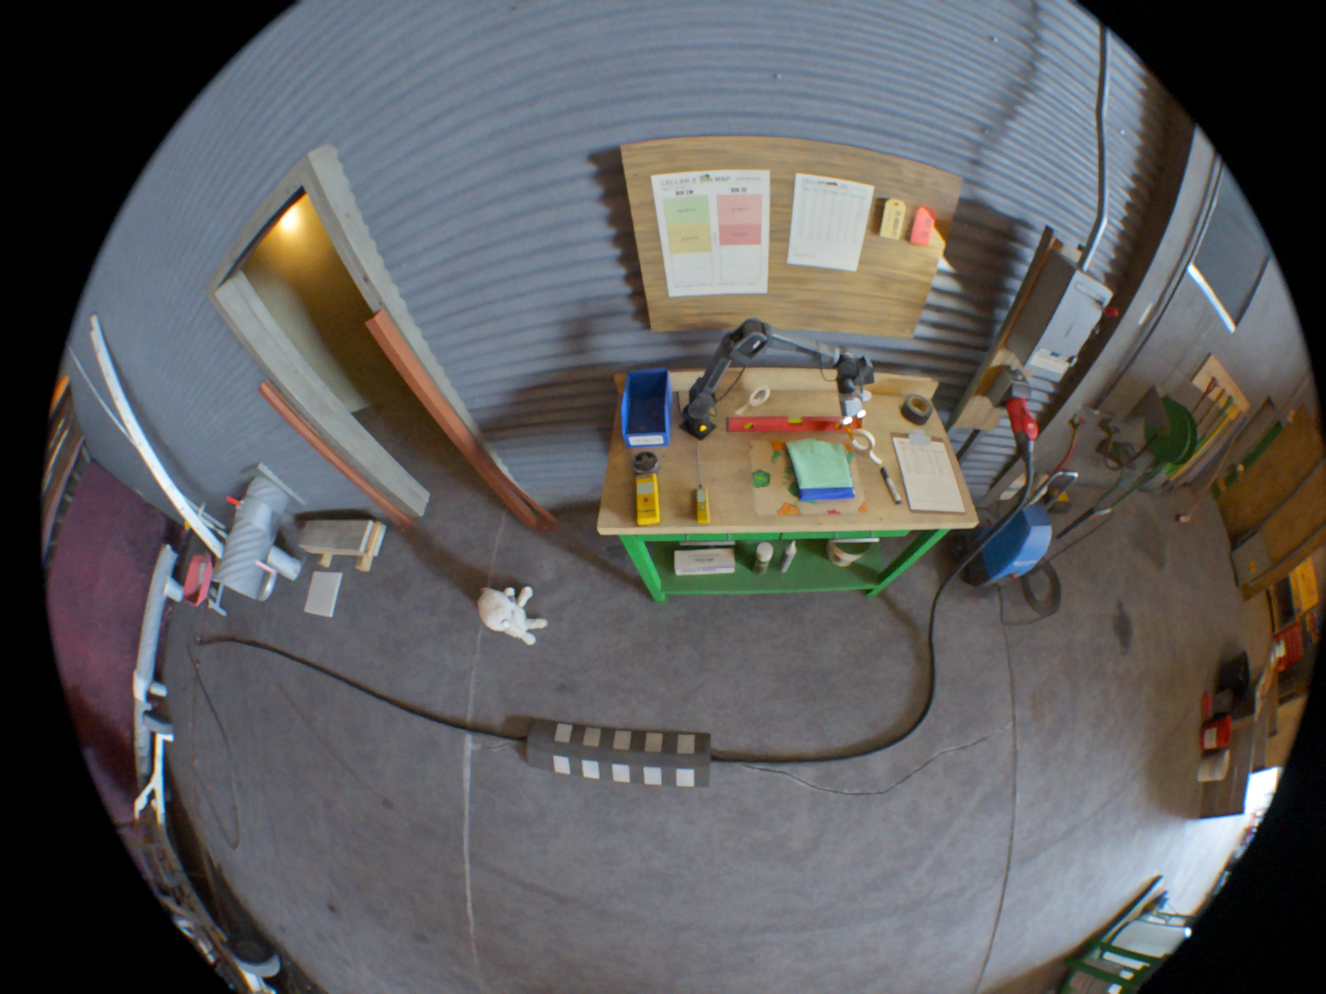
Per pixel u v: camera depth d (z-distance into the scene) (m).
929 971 0.670
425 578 2.037
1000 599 1.557
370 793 1.365
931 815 1.209
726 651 1.734
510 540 2.112
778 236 0.815
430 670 1.758
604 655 1.767
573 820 1.380
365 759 1.472
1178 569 1.365
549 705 1.660
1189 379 0.659
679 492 1.100
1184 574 1.316
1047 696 1.343
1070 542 1.742
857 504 1.034
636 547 1.278
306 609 1.977
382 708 1.640
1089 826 0.809
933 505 1.006
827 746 1.472
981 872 0.954
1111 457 1.395
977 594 1.705
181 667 1.594
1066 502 1.781
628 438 1.152
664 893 1.183
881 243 0.777
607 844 1.320
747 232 0.813
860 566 1.692
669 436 1.191
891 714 1.497
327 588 2.052
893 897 1.020
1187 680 0.890
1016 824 1.037
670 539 1.213
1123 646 1.306
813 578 1.689
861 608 1.762
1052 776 1.103
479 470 1.612
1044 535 1.258
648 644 1.779
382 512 2.231
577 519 2.138
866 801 1.314
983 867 0.967
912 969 0.716
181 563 2.619
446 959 0.828
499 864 1.240
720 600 1.854
